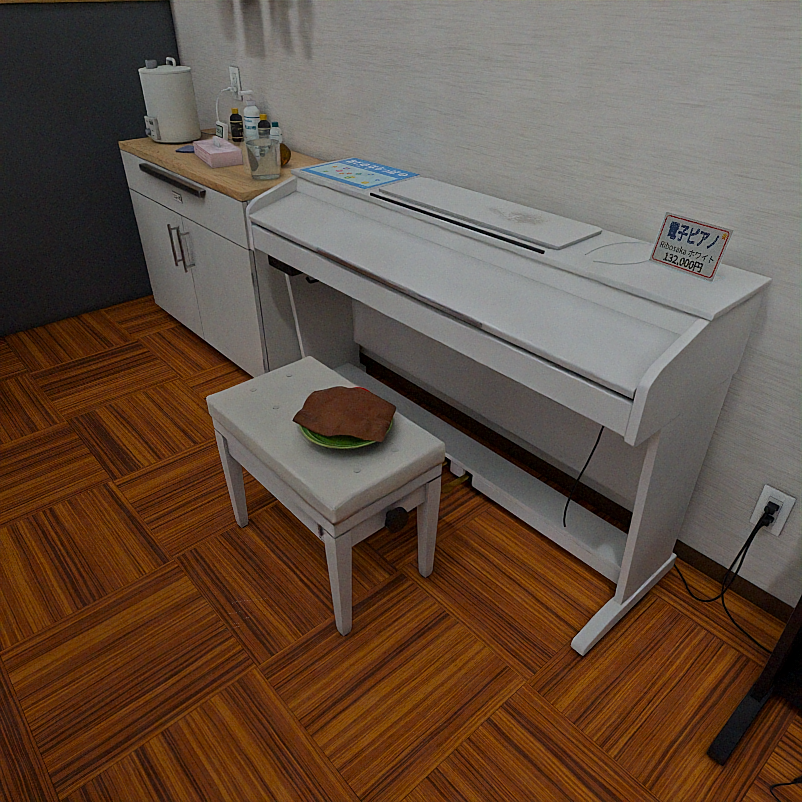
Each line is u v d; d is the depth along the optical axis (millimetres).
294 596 1690
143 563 1784
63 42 2588
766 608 1648
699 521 1708
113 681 1485
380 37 1929
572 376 1230
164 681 1485
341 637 1585
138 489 2041
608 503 1927
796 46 1166
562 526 1760
